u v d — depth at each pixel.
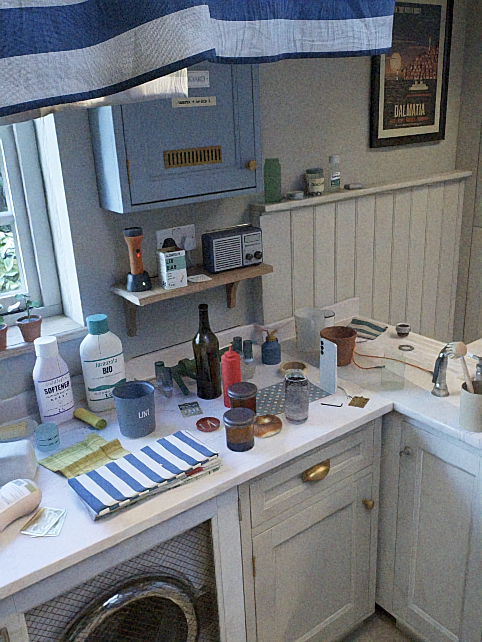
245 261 1.968
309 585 1.817
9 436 1.673
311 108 2.180
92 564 1.303
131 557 1.368
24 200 1.846
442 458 1.705
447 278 2.855
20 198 1.837
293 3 0.459
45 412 1.712
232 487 1.466
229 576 1.578
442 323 2.924
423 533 1.848
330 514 1.781
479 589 1.708
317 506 1.728
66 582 1.274
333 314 2.305
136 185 1.672
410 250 2.633
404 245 2.600
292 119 2.141
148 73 0.362
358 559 1.926
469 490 1.663
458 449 1.648
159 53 0.357
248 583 1.631
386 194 2.449
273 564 1.680
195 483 1.442
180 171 1.754
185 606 1.591
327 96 2.211
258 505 1.576
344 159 2.341
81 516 1.346
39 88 0.348
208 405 1.812
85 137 1.714
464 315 2.924
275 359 2.062
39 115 0.637
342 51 0.478
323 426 1.665
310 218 2.231
